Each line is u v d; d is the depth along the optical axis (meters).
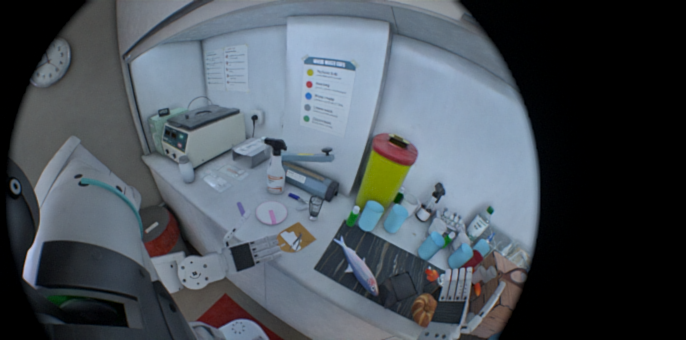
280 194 0.795
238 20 0.543
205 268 0.404
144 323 0.058
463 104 0.391
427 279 0.460
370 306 0.428
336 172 0.764
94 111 0.678
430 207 0.657
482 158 0.417
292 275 0.524
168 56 0.859
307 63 0.574
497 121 0.306
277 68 0.816
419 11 0.103
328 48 0.496
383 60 0.415
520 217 0.317
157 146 1.054
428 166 0.613
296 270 0.531
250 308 1.275
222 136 0.969
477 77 0.294
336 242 0.605
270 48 0.766
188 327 0.104
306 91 0.645
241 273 0.983
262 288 0.902
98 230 0.075
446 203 0.615
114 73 0.671
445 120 0.476
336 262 0.546
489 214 0.459
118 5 0.397
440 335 0.168
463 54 0.269
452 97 0.412
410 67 0.465
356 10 0.314
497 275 0.229
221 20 0.515
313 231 0.646
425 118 0.531
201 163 0.931
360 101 0.543
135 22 0.393
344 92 0.560
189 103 1.173
